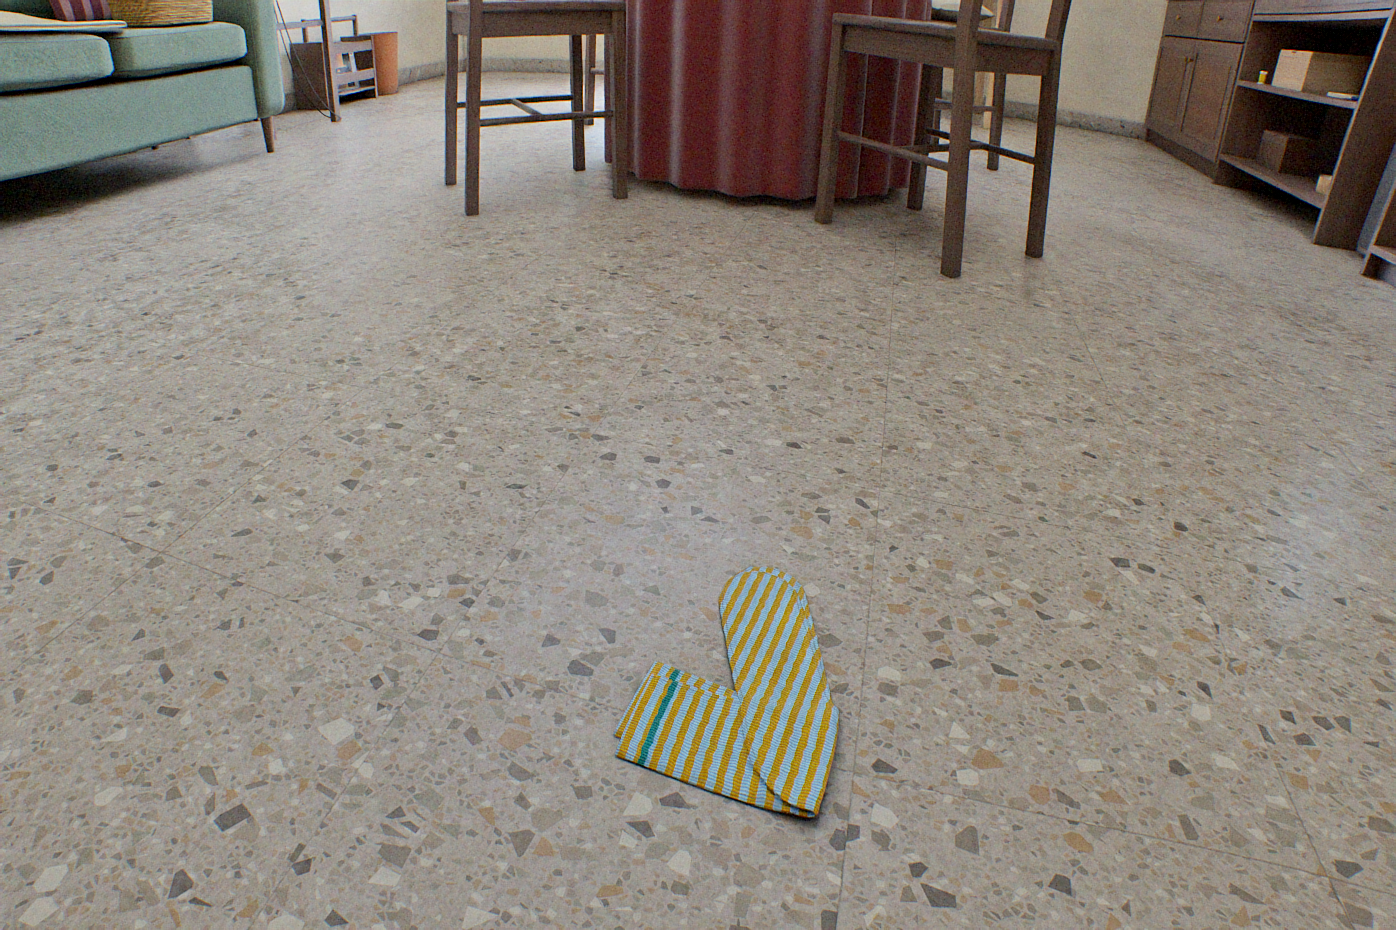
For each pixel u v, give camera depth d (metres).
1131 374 1.277
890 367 1.243
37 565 0.742
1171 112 3.753
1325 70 2.552
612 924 0.487
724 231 1.868
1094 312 1.536
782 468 0.973
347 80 3.818
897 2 1.948
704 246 1.755
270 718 0.606
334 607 0.725
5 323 1.308
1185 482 0.980
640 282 1.533
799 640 0.712
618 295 1.468
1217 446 1.071
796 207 2.107
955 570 0.813
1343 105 2.198
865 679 0.681
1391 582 0.805
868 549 0.840
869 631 0.733
